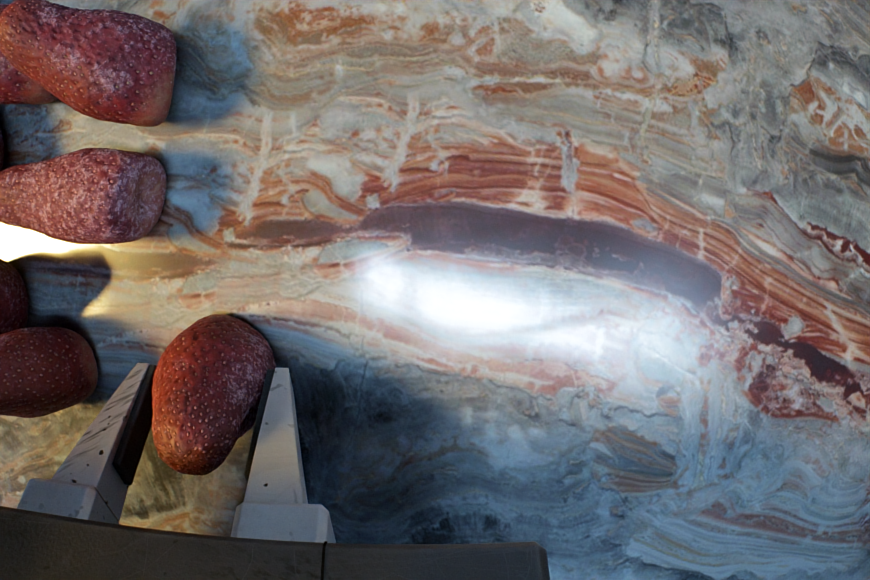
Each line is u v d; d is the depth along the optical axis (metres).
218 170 0.153
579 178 0.151
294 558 0.080
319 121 0.151
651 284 0.152
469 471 0.156
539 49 0.149
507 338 0.154
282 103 0.151
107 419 0.121
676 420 0.154
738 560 0.157
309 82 0.151
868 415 0.153
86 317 0.156
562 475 0.156
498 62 0.149
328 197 0.152
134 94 0.129
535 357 0.154
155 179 0.143
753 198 0.150
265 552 0.080
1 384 0.121
